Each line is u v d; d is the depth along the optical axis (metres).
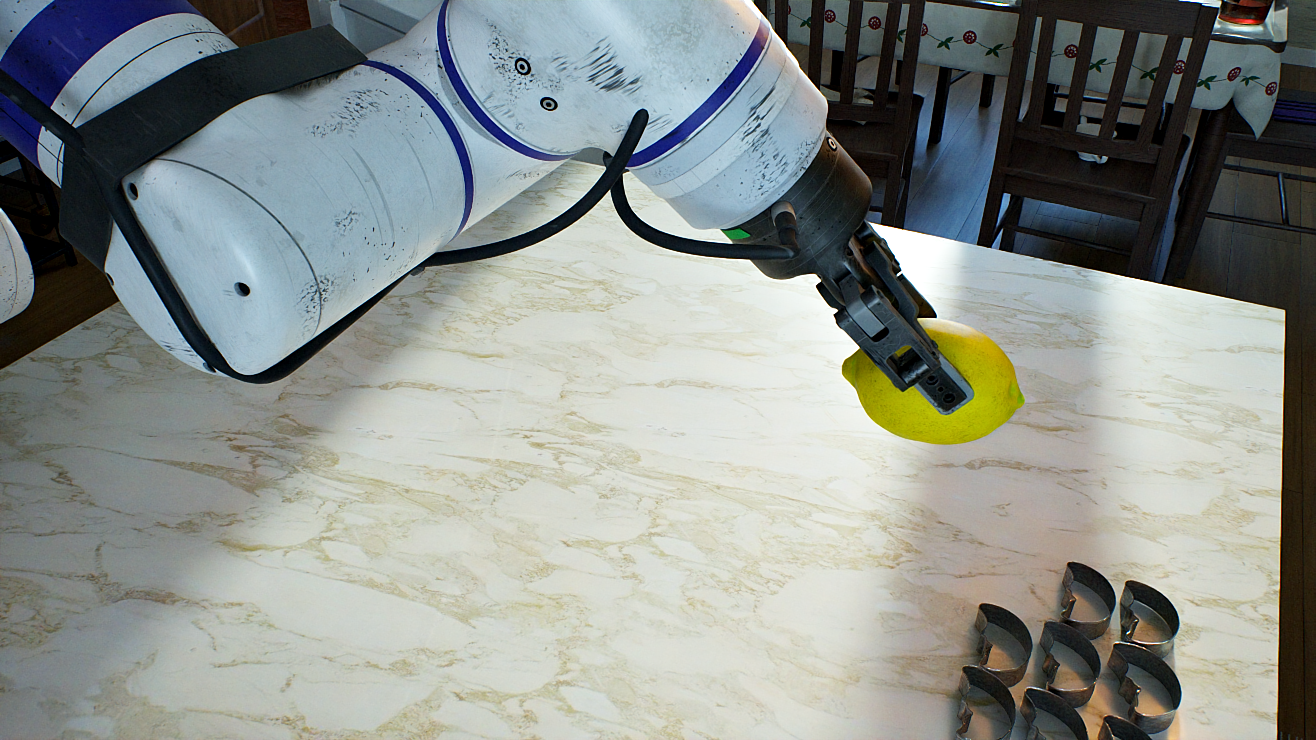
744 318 1.347
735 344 1.300
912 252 1.491
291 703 0.870
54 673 0.892
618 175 0.519
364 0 2.555
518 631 0.934
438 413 1.182
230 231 0.426
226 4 4.168
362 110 0.492
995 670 0.879
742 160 0.521
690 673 0.899
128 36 0.451
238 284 0.436
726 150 0.516
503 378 1.237
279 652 0.912
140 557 1.000
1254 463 1.131
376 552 1.009
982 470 1.116
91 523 1.035
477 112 0.530
